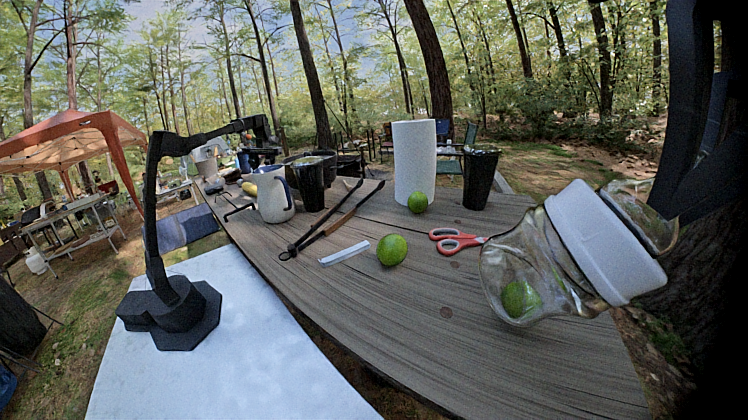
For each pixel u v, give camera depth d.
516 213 0.177
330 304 0.186
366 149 3.643
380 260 0.220
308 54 5.393
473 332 0.072
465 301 0.110
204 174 1.360
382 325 0.133
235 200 0.696
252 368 0.148
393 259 0.201
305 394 0.106
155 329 0.187
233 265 0.428
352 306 0.174
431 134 0.309
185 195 3.485
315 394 0.104
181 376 0.114
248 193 0.761
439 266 0.181
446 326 0.096
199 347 0.176
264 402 0.095
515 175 1.190
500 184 1.082
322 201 0.473
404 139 0.347
